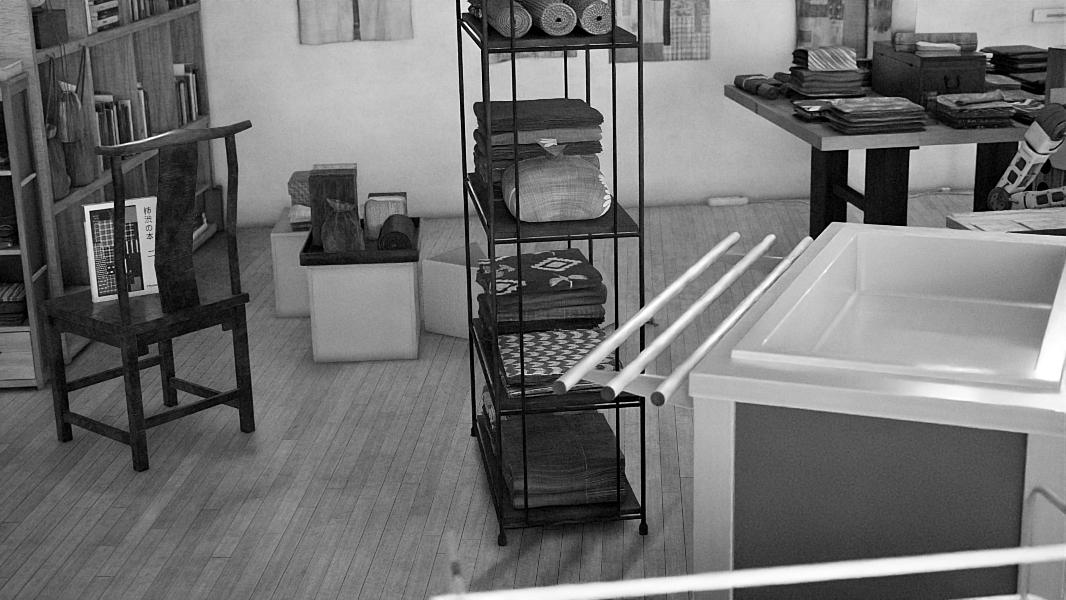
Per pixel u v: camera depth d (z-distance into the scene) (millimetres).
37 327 5579
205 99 7836
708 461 2870
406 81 8021
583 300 4565
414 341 5843
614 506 4279
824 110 6086
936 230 3856
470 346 4963
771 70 8257
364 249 5857
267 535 4330
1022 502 2674
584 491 4284
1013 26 8365
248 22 7836
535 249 7500
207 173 7929
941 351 3367
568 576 4031
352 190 5946
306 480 4716
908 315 3639
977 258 3710
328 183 5934
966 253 3717
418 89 8040
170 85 7264
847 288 3720
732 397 2806
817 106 6077
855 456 2770
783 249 7374
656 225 7933
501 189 4429
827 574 1721
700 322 6234
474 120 8123
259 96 7944
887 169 6117
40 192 5686
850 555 2825
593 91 8163
